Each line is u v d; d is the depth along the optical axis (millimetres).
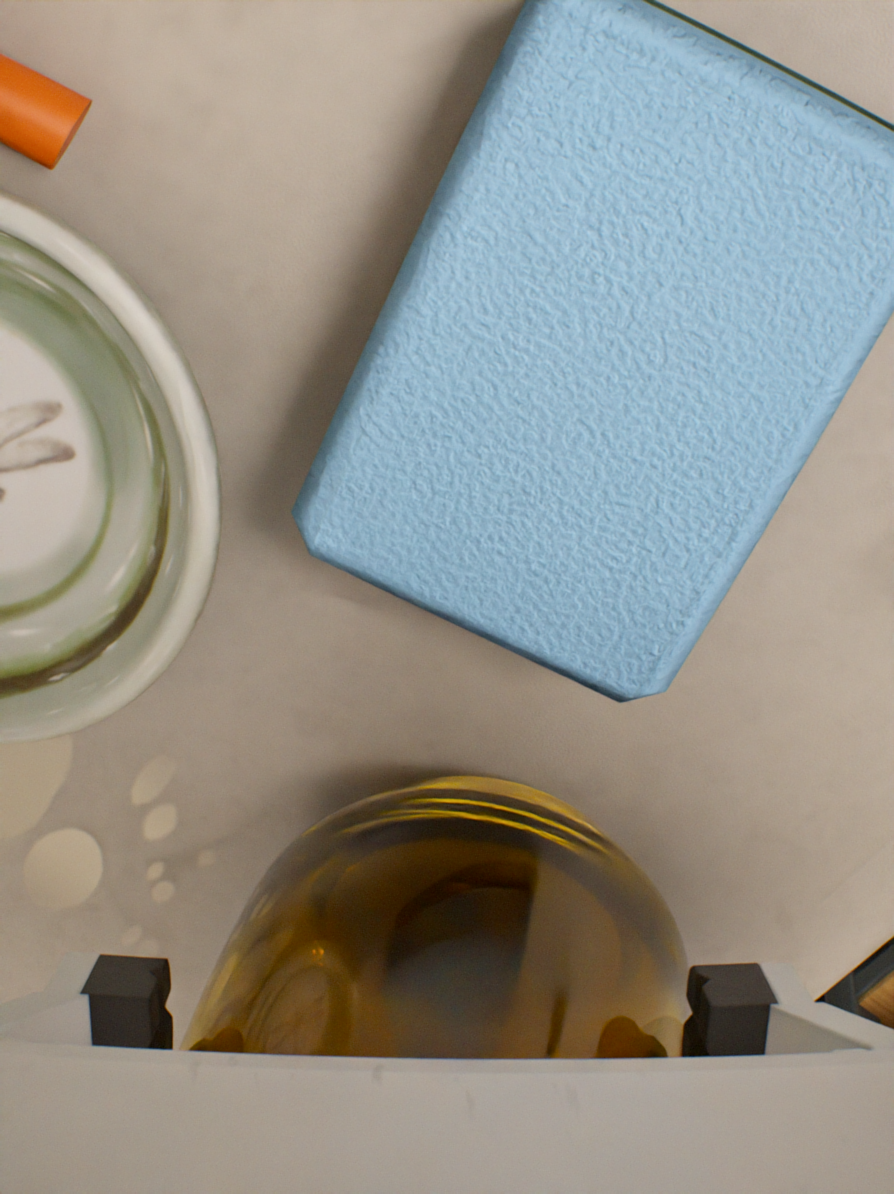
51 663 248
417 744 260
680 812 258
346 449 207
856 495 227
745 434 195
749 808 255
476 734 258
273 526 246
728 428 195
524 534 206
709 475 198
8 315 227
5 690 249
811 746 248
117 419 231
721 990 198
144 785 274
